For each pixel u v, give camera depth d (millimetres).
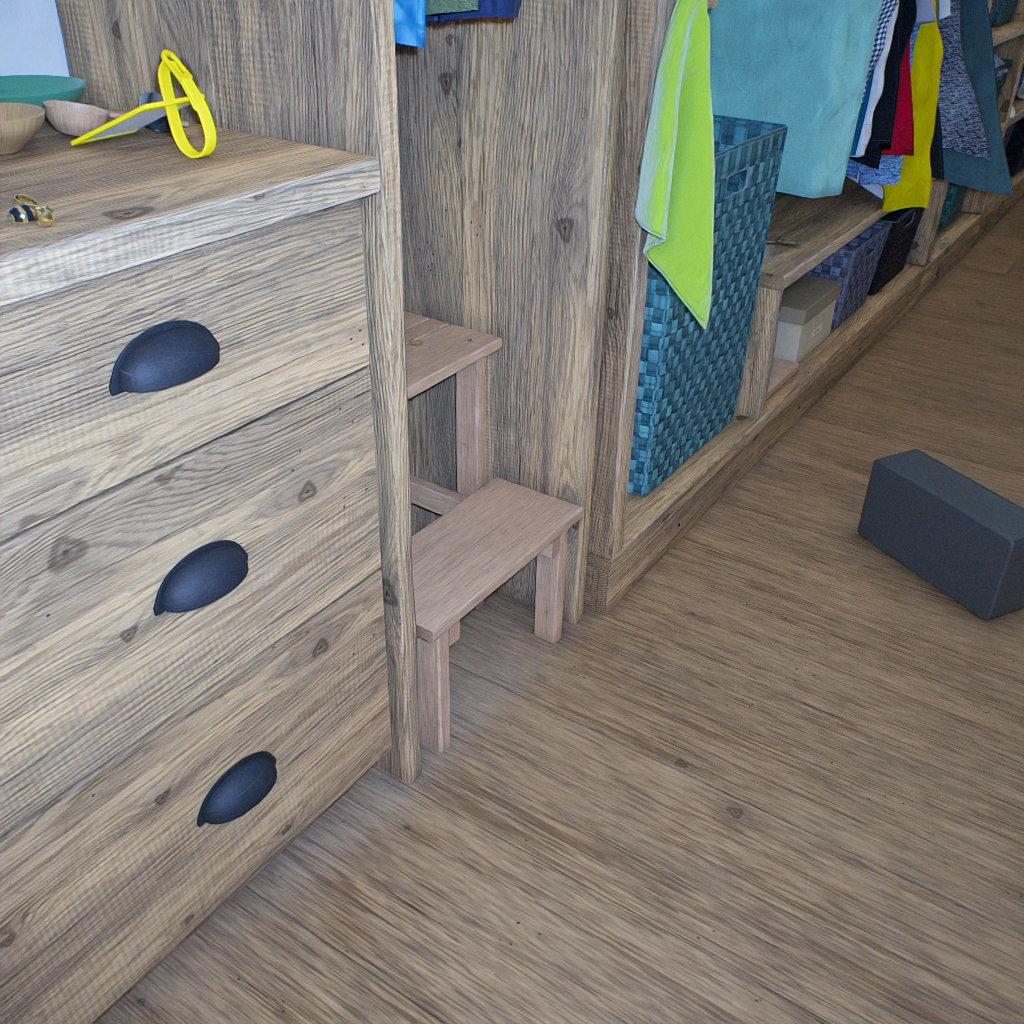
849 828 1272
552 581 1520
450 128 1355
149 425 780
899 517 1758
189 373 762
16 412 683
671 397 1687
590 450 1466
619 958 1111
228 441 855
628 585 1686
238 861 1052
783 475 2051
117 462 766
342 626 1078
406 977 1087
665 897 1180
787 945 1129
